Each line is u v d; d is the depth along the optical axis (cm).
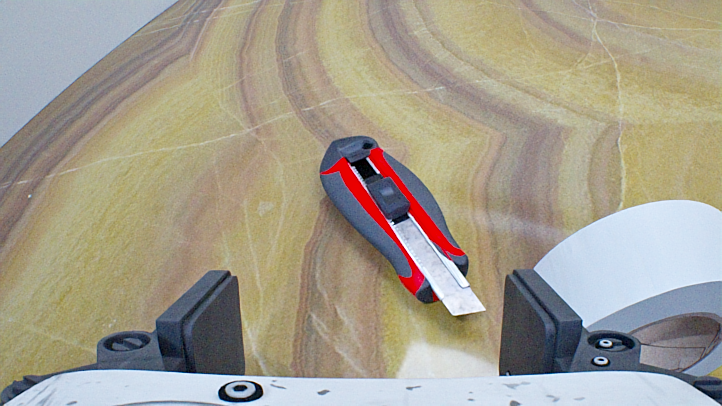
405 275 31.7
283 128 47.2
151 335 9.8
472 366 29.0
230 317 13.0
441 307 32.1
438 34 55.2
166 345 10.1
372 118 46.3
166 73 58.5
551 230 34.9
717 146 37.8
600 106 43.3
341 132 45.5
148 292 36.2
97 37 63.6
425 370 29.3
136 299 35.9
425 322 31.5
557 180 38.0
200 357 10.6
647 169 37.3
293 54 56.5
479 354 29.5
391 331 31.5
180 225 40.5
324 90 50.5
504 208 36.9
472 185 38.9
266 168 43.7
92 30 62.5
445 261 31.9
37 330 34.9
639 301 17.7
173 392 6.2
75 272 38.5
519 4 58.1
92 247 40.2
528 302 11.2
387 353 30.5
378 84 49.9
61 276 38.5
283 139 46.1
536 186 37.9
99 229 41.6
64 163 49.4
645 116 41.6
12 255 41.1
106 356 8.7
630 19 53.4
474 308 29.5
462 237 35.7
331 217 38.7
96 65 64.2
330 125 46.5
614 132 40.7
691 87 43.6
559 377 6.6
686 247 18.3
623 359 8.3
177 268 37.4
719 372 25.3
